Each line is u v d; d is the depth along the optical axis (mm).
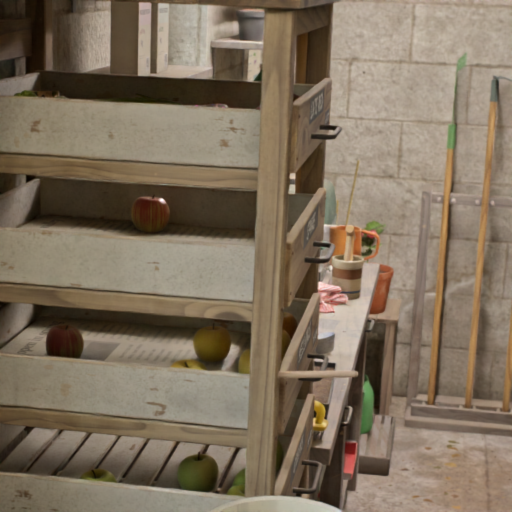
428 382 5310
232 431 1792
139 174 1727
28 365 1828
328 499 3485
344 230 4159
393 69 5031
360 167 5147
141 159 1725
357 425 4288
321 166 2156
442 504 4268
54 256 1781
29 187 2176
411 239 5179
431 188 4979
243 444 1793
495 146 5031
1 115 1746
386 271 5000
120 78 2165
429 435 4910
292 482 1970
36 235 1779
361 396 4262
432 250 5174
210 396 1789
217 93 2142
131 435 1821
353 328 3433
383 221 5182
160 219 2117
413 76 5023
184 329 2237
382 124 5090
